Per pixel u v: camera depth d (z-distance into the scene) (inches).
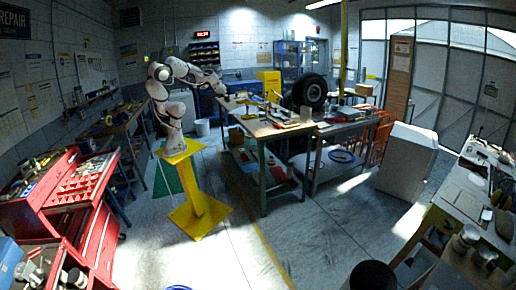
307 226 60.72
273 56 165.53
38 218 15.88
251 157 90.41
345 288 28.87
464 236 14.29
